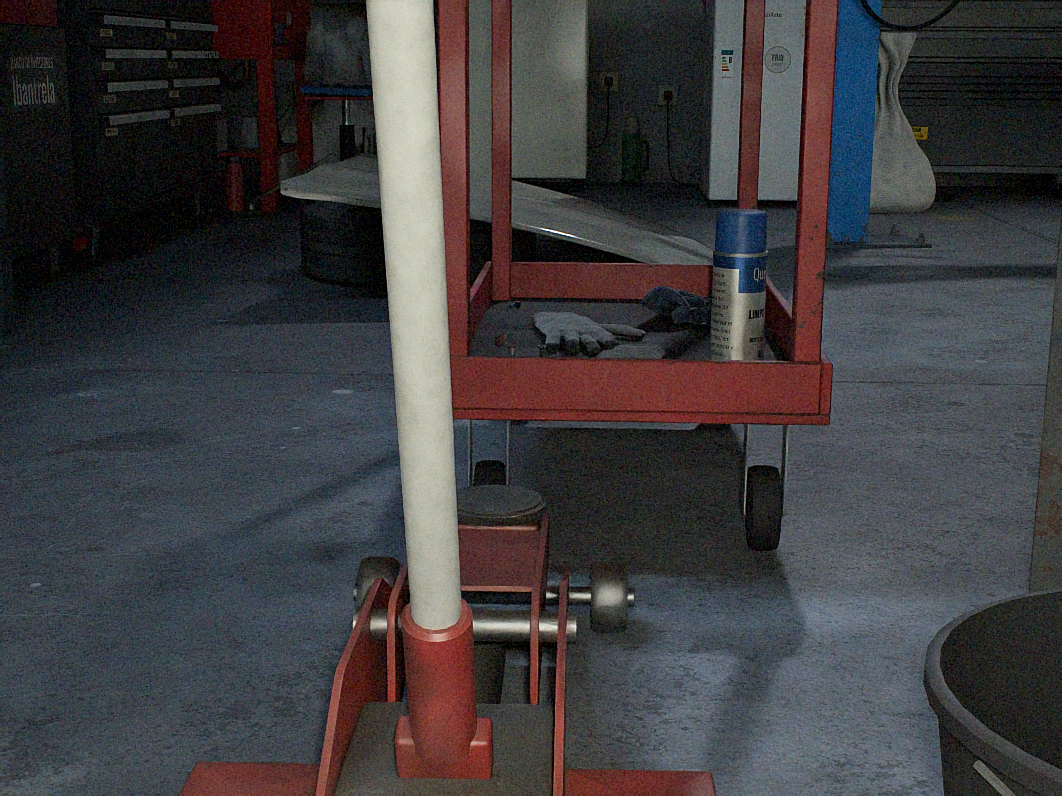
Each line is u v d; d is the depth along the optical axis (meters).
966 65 5.960
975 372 2.696
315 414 2.348
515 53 6.074
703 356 1.901
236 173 5.177
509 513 1.392
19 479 1.978
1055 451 0.992
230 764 0.987
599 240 3.322
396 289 0.716
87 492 1.921
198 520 1.808
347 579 1.607
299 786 0.958
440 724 0.879
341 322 3.164
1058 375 0.982
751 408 1.598
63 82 3.617
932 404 2.443
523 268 2.350
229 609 1.518
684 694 1.322
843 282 3.778
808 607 1.534
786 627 1.479
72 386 2.536
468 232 1.593
